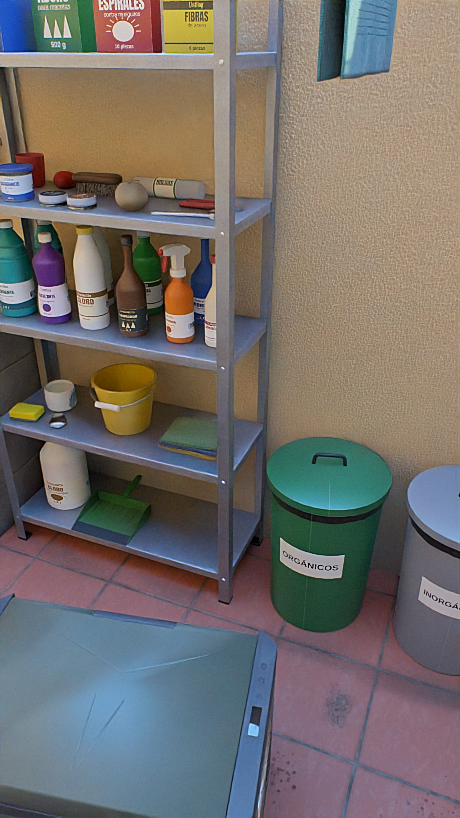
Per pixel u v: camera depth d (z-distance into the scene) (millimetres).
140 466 2364
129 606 2020
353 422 1920
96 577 2130
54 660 1313
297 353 1880
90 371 2233
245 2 1488
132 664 1304
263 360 1919
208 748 1149
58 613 1421
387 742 1627
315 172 1611
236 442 1934
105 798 1074
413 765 1576
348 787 1530
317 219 1667
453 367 1717
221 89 1272
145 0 1341
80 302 1742
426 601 1705
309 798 1507
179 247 1588
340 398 1897
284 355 1901
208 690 1252
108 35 1403
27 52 1500
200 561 2026
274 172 1618
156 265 1805
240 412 2066
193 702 1229
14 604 1444
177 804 1065
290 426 2016
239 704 1225
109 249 1877
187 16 1335
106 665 1302
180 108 1666
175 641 1354
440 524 1577
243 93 1587
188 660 1312
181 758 1133
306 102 1540
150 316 1865
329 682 1780
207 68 1267
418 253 1609
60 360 2263
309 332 1832
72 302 1966
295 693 1750
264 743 1204
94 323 1764
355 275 1699
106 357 2174
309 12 1447
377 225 1615
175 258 1597
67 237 1999
